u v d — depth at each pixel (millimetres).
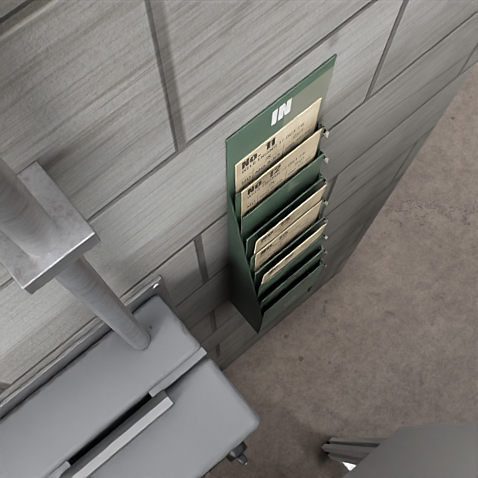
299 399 2003
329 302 2074
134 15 295
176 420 669
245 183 602
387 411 1996
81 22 274
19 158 322
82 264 372
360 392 2009
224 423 669
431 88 857
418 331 2054
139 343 638
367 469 1029
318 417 1991
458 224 2136
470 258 2110
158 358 672
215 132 469
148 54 328
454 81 926
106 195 426
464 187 2166
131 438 646
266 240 702
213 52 373
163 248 603
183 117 413
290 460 1961
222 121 462
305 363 2029
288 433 1979
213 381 679
